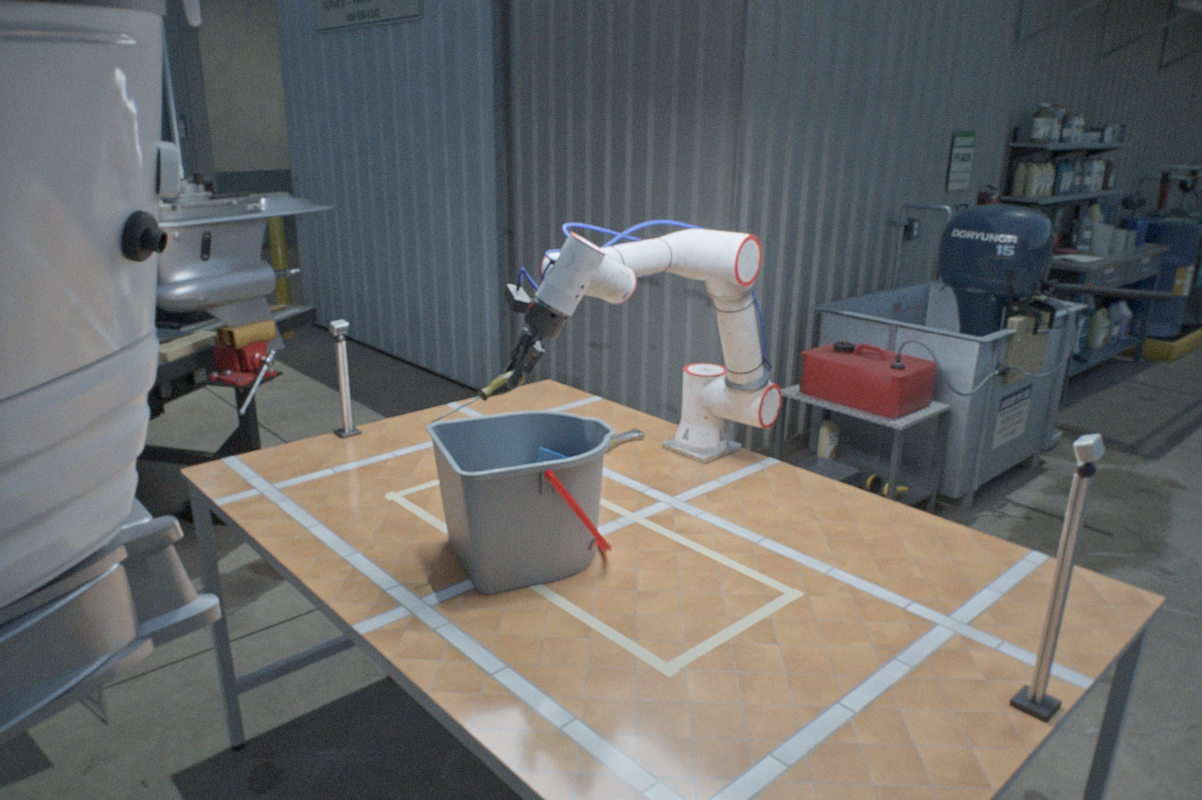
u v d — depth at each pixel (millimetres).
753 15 3676
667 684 1390
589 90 4422
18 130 615
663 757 1231
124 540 926
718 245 1948
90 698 1563
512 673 1413
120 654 932
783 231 4170
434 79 5246
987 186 5365
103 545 908
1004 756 1236
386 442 2398
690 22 3861
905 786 1179
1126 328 6436
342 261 6693
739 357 2107
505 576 1642
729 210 3920
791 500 2065
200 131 8925
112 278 772
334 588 1658
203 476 2159
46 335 712
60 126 648
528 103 4786
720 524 1939
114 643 927
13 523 748
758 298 4173
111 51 676
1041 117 5353
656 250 1960
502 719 1305
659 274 4335
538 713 1319
